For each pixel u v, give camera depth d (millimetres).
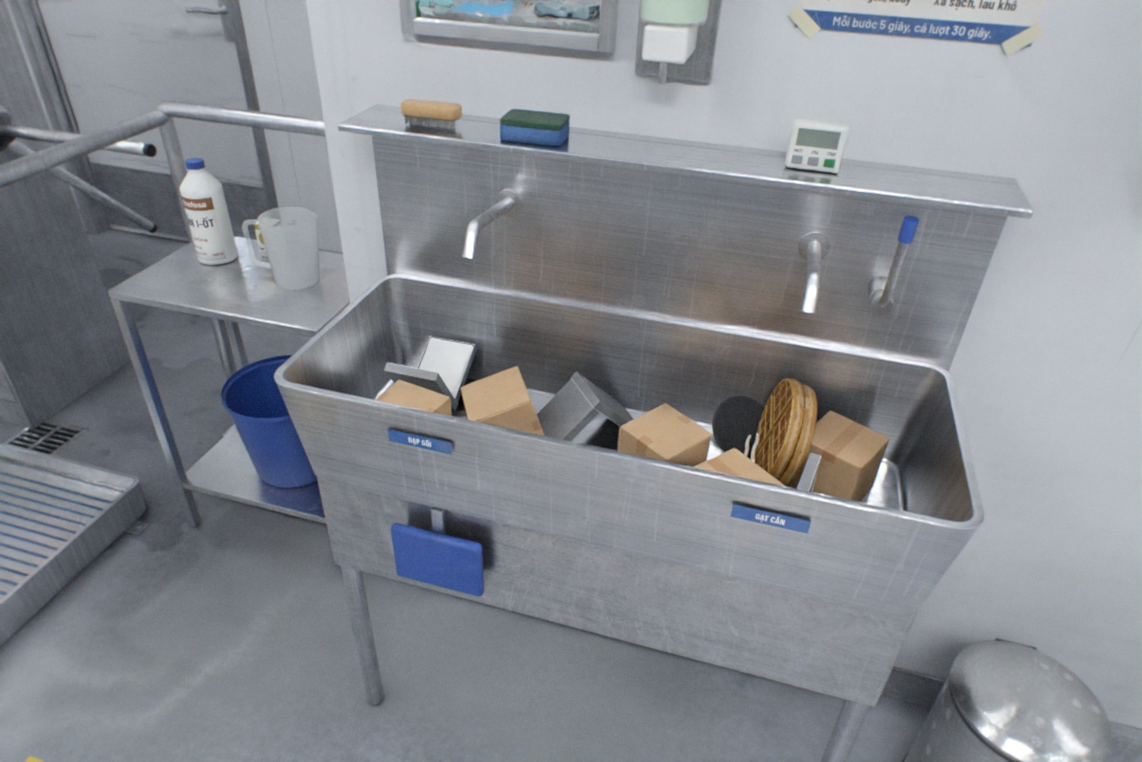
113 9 3020
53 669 1716
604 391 1418
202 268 1782
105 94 3249
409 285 1432
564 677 1738
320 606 1880
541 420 1333
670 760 1585
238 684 1699
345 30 1248
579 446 1033
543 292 1372
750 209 1184
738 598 1168
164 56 3069
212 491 1979
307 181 3116
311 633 1815
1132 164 1034
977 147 1077
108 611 1849
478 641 1810
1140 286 1114
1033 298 1166
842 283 1206
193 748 1576
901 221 1129
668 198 1212
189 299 1659
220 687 1692
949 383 1187
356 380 1363
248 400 2018
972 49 1016
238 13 2804
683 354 1338
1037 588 1451
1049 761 1225
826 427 1223
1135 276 1108
